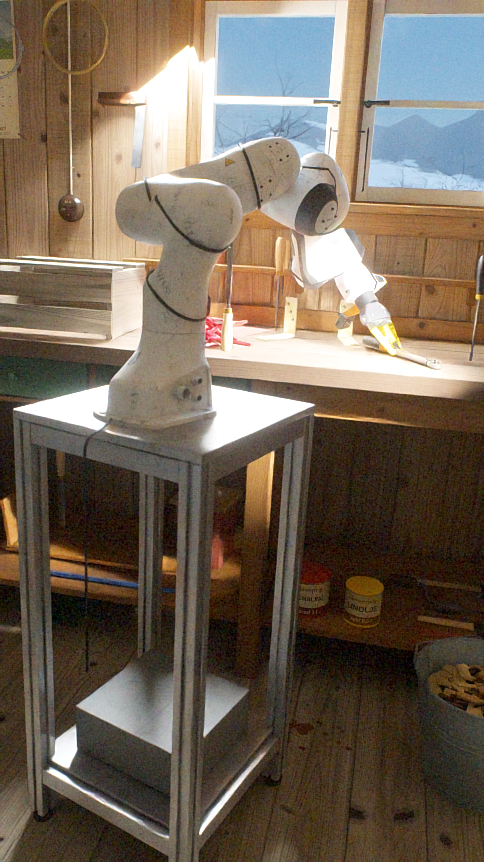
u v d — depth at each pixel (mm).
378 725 1797
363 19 1970
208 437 1125
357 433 2289
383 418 1689
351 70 2010
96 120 2201
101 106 2186
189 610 1119
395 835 1475
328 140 2148
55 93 2203
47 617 1345
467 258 2080
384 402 1678
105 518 2419
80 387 1829
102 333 1848
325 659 2057
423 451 2259
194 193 1106
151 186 1176
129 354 1739
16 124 2250
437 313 2138
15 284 1854
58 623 2163
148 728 1379
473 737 1467
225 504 2094
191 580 1103
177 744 1200
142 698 1464
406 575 2190
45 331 1927
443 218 2050
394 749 1717
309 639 2151
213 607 1954
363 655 2087
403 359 1796
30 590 1308
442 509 2300
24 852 1391
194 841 1268
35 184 2294
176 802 1233
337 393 1696
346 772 1637
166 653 2045
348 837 1464
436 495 2289
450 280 2033
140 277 2031
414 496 2305
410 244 2102
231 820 1491
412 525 2333
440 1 1991
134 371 1190
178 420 1183
